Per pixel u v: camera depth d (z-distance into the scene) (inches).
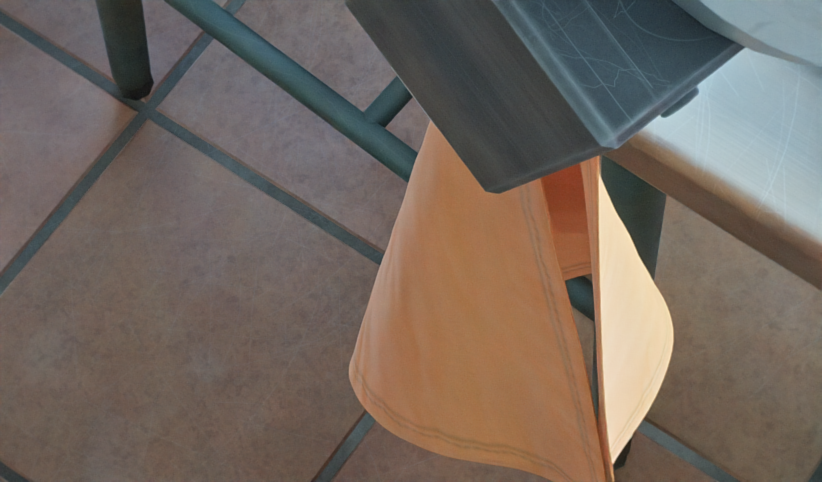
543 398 20.10
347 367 55.06
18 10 59.45
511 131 11.61
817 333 54.94
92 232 56.78
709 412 54.23
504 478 53.77
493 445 21.42
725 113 24.66
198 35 58.93
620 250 20.65
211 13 49.79
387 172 57.13
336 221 56.66
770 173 24.35
